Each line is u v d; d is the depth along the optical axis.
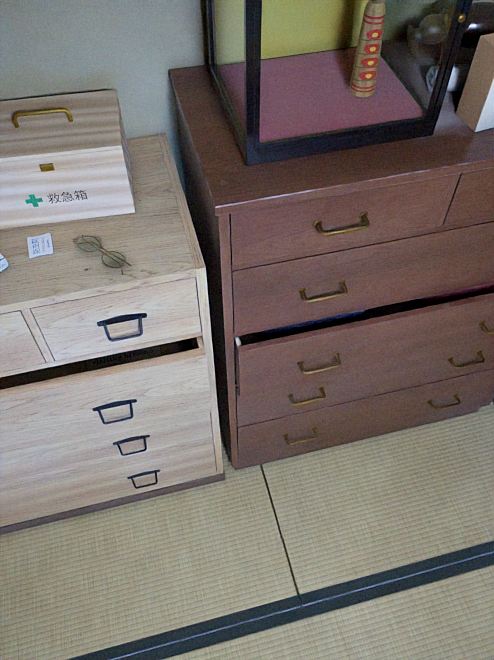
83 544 1.811
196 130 1.122
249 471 1.954
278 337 1.426
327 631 1.661
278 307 1.275
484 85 1.053
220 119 1.143
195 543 1.811
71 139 1.090
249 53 0.888
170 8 1.172
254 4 0.833
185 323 1.234
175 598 1.716
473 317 1.439
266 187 1.019
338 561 1.777
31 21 1.127
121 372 1.229
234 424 1.659
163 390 1.323
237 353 1.347
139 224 1.188
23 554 1.794
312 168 1.050
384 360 1.496
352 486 1.920
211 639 1.650
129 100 1.304
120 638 1.653
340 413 1.771
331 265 1.208
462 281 1.376
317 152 1.069
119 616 1.687
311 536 1.823
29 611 1.696
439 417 2.039
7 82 1.206
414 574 1.765
